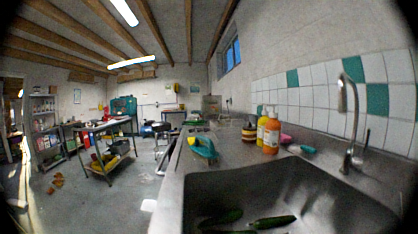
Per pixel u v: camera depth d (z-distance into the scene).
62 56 0.745
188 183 0.351
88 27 0.725
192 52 3.158
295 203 0.318
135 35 1.693
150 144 3.234
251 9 0.748
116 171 1.571
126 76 3.560
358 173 0.099
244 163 0.411
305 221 0.208
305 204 0.258
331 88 0.280
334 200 0.130
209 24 1.752
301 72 0.452
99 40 1.205
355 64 0.123
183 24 1.694
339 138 0.237
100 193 0.878
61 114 1.272
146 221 0.743
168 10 1.205
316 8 0.177
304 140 0.453
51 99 0.837
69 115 1.628
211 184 0.374
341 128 0.237
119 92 3.807
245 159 0.442
